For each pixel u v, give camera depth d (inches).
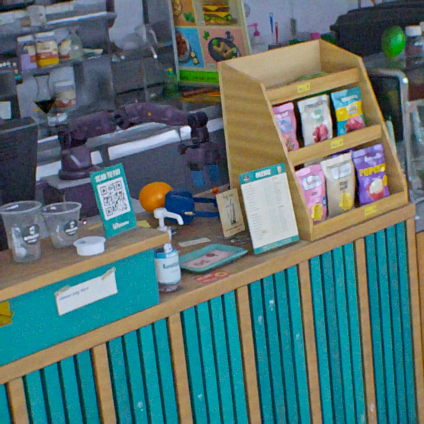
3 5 215.09
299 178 119.81
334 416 124.86
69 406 99.82
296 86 122.36
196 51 244.04
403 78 126.63
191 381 109.42
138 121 136.42
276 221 117.52
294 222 118.86
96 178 101.09
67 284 97.92
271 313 115.60
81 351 100.05
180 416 109.15
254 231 115.91
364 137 126.78
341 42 227.59
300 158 120.22
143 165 215.59
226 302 111.16
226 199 122.93
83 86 240.49
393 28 131.04
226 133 124.51
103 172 101.77
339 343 123.89
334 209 124.18
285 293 116.67
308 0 285.29
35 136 110.94
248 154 122.73
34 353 96.47
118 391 103.34
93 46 234.25
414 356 133.19
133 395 104.63
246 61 124.93
